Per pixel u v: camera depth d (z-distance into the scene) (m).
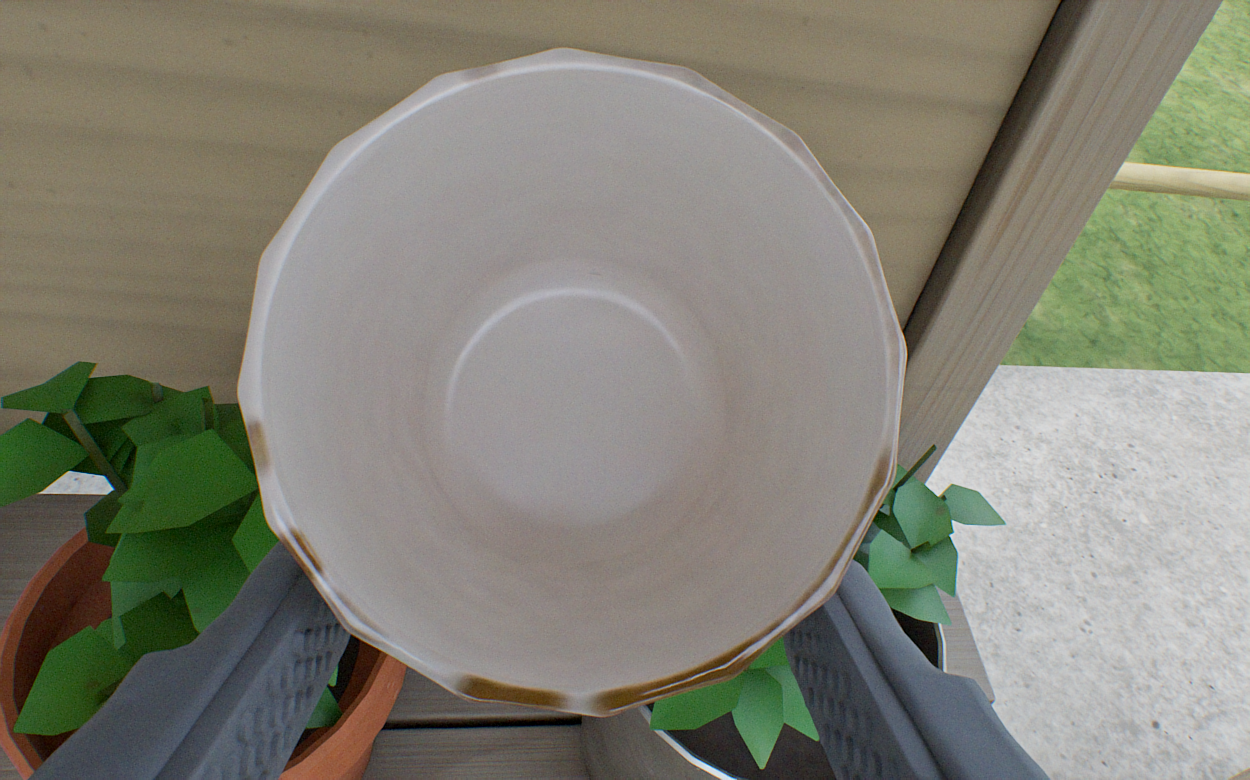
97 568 0.311
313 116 0.317
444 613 0.124
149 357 0.399
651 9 0.298
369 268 0.135
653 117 0.126
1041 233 0.367
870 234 0.116
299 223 0.110
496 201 0.151
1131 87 0.318
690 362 0.194
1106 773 1.293
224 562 0.233
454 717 0.388
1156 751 1.328
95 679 0.223
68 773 0.075
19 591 0.400
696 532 0.168
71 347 0.391
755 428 0.167
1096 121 0.328
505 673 0.111
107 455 0.272
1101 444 1.784
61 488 1.398
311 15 0.290
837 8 0.302
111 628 0.263
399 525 0.142
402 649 0.106
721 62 0.314
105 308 0.375
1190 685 1.416
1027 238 0.368
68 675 0.222
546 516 0.189
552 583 0.162
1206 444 1.825
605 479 0.190
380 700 0.281
